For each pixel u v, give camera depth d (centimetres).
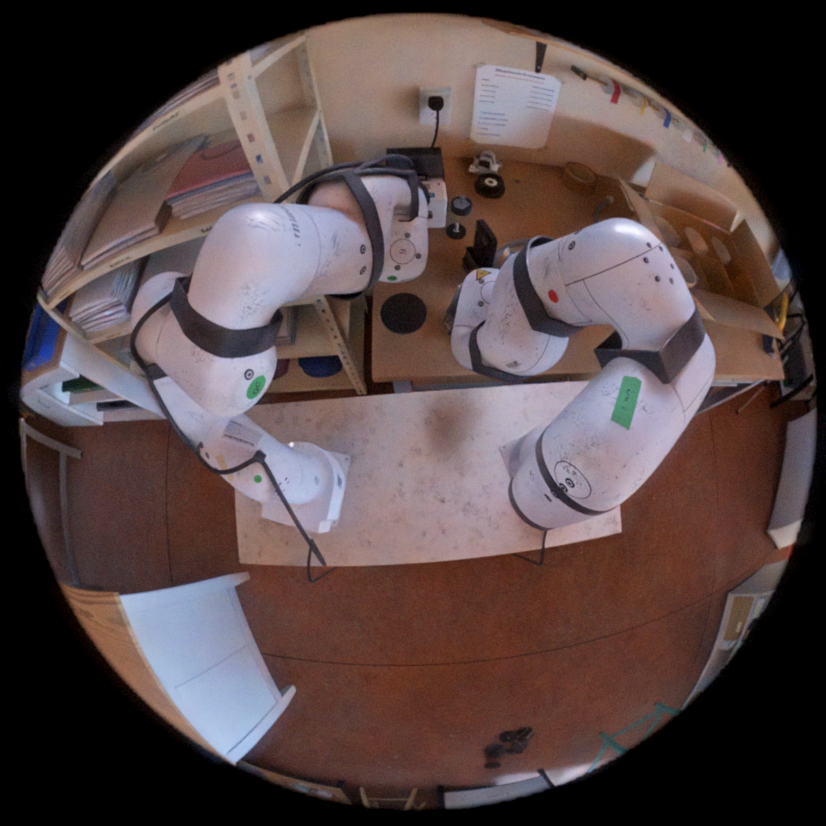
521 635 134.8
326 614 137.9
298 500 55.1
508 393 71.8
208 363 23.5
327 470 61.0
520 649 133.1
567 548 143.9
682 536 142.6
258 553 64.5
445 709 125.8
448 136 81.5
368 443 69.6
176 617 79.6
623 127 66.6
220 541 144.8
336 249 26.8
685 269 71.1
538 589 139.9
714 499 146.1
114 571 137.3
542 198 84.7
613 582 139.1
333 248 26.4
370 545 65.1
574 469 23.2
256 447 41.5
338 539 65.3
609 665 128.0
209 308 21.5
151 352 26.0
